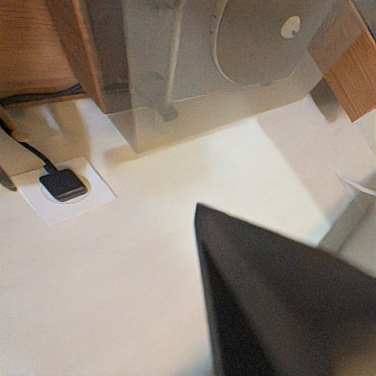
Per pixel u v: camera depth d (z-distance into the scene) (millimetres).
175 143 433
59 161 324
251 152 537
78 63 253
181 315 357
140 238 355
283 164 589
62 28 225
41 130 322
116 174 361
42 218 297
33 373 256
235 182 487
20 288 268
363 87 559
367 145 897
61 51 273
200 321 370
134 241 349
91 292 304
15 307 262
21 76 271
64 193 294
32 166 306
